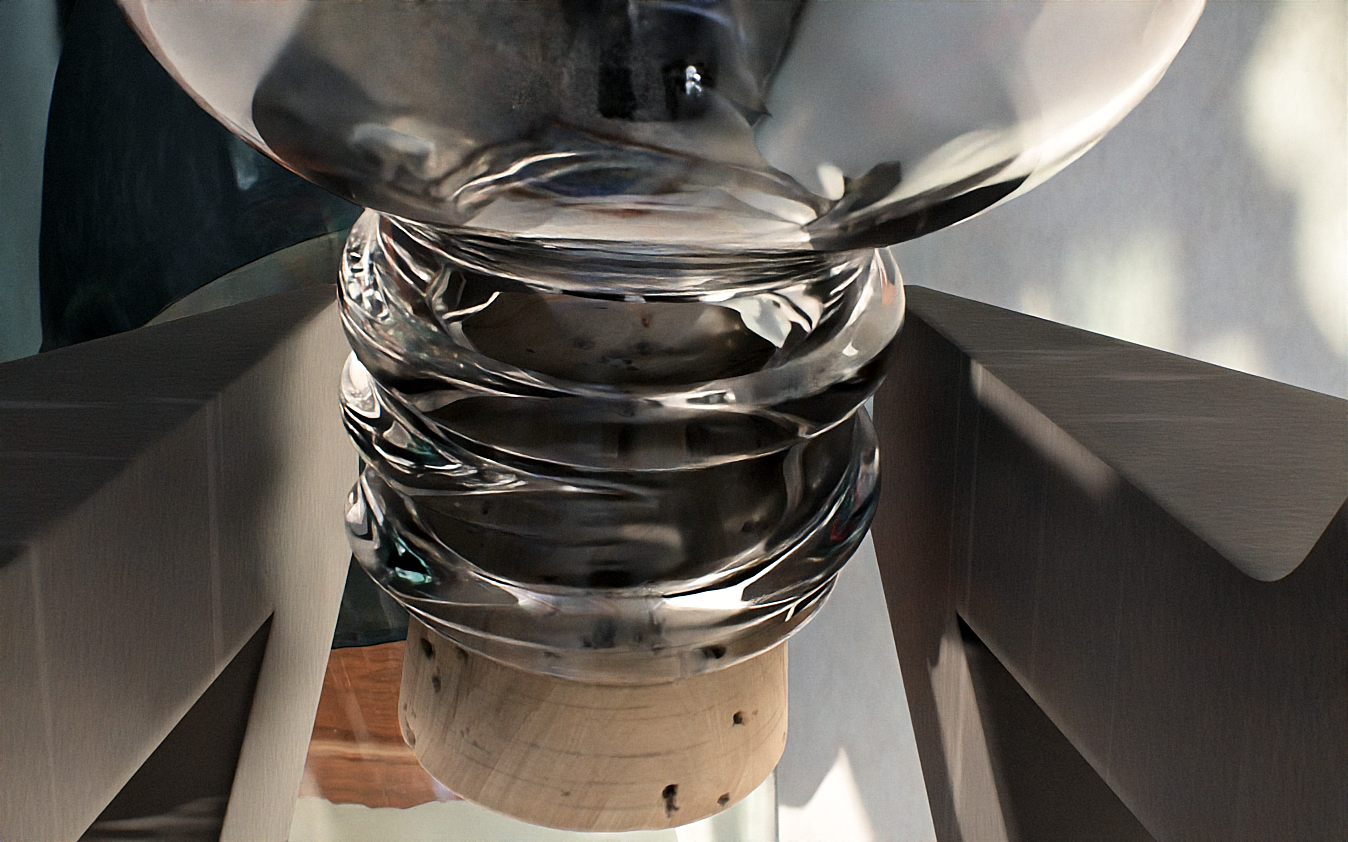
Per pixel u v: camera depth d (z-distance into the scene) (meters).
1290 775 0.088
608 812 0.134
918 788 0.602
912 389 0.137
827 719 0.632
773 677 0.136
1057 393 0.119
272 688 0.129
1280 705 0.089
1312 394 0.118
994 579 0.123
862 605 0.621
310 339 0.134
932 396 0.133
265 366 0.125
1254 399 0.117
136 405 0.115
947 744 0.131
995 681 0.127
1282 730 0.089
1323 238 0.500
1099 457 0.107
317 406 0.136
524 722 0.133
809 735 0.638
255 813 0.127
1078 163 0.560
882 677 0.614
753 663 0.134
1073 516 0.111
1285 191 0.509
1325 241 0.500
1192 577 0.097
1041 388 0.120
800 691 0.641
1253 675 0.091
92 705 0.102
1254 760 0.091
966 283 0.590
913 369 0.137
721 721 0.134
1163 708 0.100
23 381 0.119
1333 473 0.105
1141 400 0.117
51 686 0.097
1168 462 0.107
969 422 0.126
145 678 0.108
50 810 0.097
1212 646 0.095
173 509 0.111
